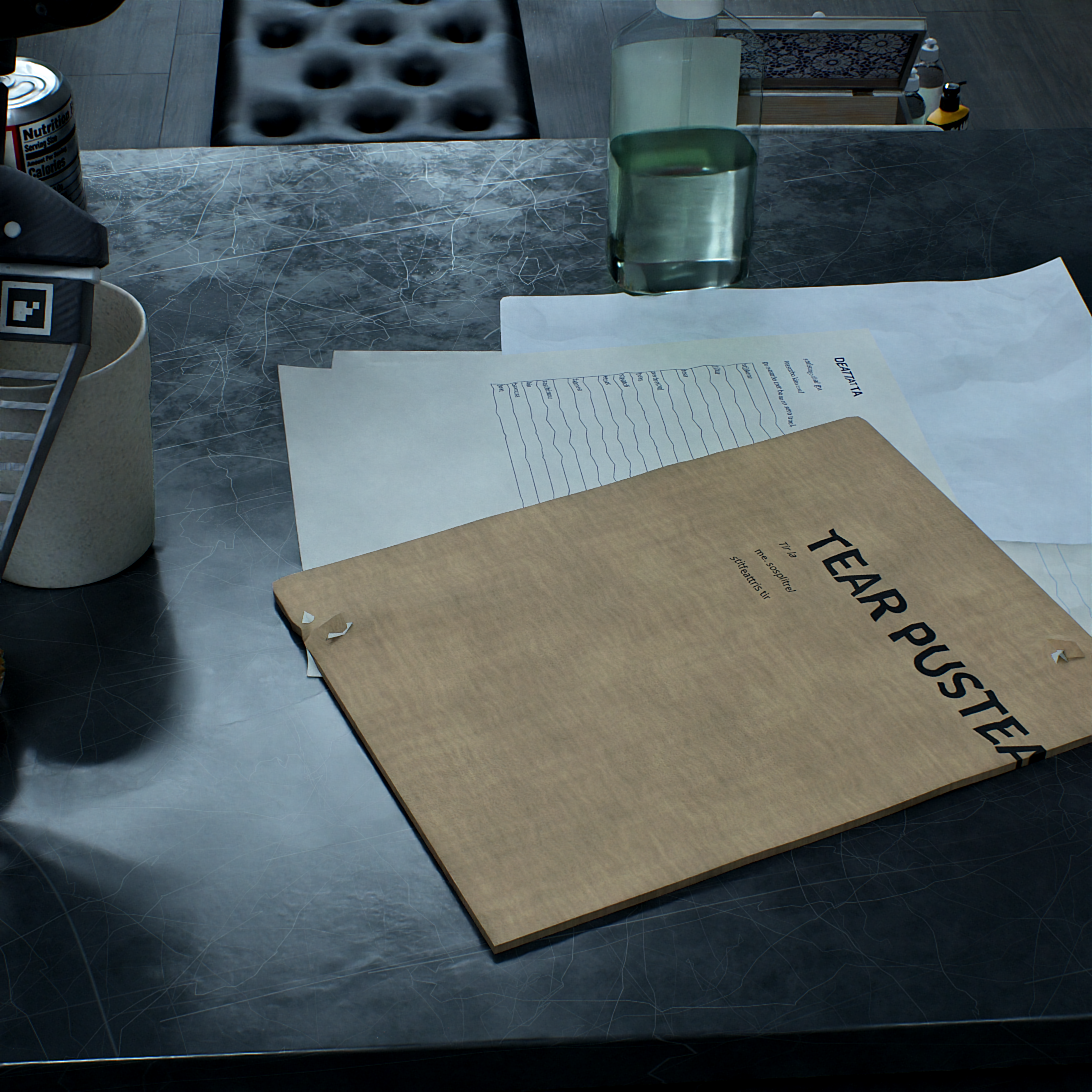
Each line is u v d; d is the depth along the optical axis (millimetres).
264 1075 720
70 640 878
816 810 799
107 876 776
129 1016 726
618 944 753
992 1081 752
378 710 840
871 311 1077
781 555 914
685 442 984
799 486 953
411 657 861
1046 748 826
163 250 1120
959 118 3290
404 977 741
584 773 813
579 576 903
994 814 804
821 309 1078
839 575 905
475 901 762
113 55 3713
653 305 1078
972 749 824
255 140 2519
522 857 779
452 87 2621
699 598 891
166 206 1156
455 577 902
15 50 795
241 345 1050
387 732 830
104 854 785
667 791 806
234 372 1032
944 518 935
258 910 764
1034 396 1018
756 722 836
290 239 1130
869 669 859
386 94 2605
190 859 783
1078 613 894
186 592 902
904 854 788
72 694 852
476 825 792
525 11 3863
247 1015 727
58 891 770
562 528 927
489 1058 722
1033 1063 741
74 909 764
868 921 762
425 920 761
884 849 789
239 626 885
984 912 766
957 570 908
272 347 1049
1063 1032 733
